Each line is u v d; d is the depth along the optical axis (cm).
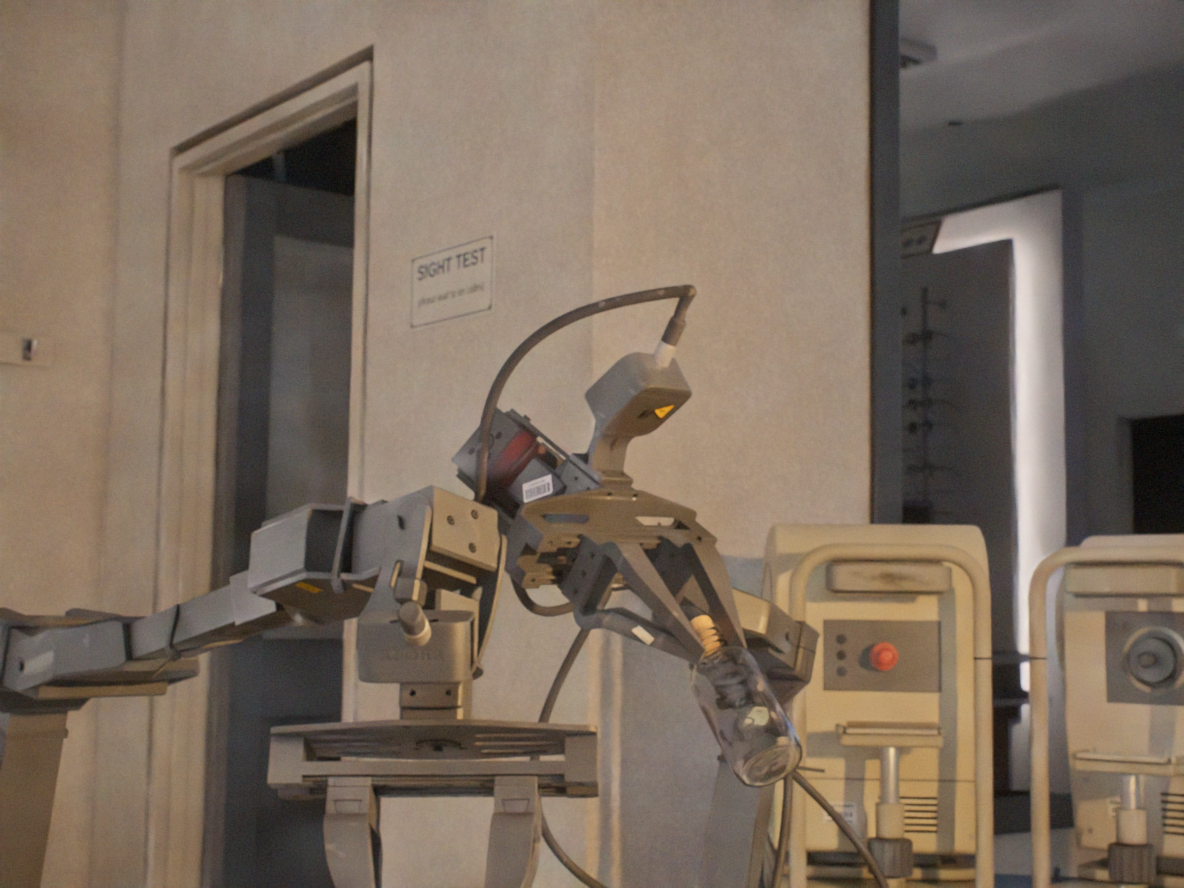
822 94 286.6
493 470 106.9
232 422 381.0
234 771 375.7
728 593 99.3
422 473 290.6
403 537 83.6
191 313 380.5
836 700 207.7
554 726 79.0
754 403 272.7
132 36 409.5
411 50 303.2
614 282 257.7
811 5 286.5
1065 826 307.6
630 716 253.8
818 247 283.5
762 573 245.7
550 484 104.3
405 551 83.2
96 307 406.1
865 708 207.4
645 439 259.1
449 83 292.1
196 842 374.0
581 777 79.0
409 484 293.7
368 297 312.6
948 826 206.2
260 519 383.6
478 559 84.9
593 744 79.6
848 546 200.6
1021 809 300.9
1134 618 207.9
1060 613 215.8
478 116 284.1
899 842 196.0
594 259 255.8
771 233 277.5
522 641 263.7
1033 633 204.1
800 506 277.0
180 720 372.5
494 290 276.2
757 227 275.7
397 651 72.1
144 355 390.6
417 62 301.2
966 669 207.2
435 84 295.8
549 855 254.4
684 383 100.2
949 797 206.3
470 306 281.4
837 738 200.9
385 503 86.2
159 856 368.8
